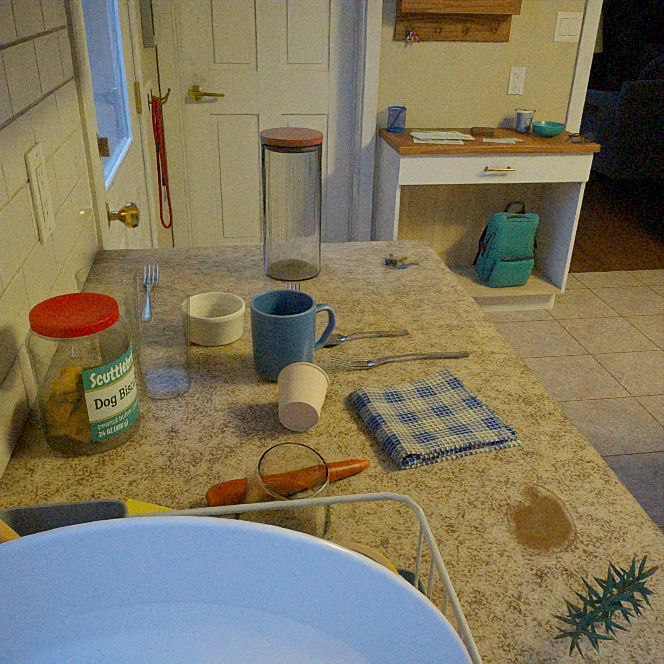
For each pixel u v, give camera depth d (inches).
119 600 9.10
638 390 102.90
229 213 125.92
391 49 112.56
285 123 120.35
